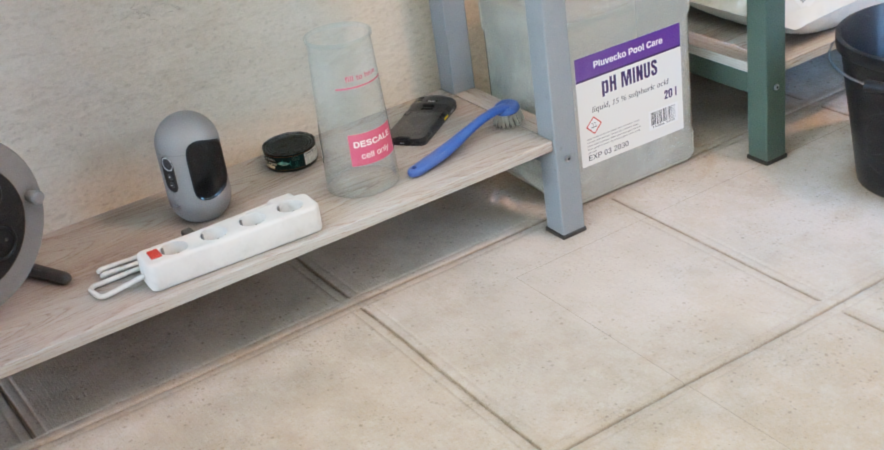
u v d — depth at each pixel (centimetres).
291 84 213.1
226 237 176.9
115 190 202.0
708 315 185.0
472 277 202.4
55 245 190.4
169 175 186.9
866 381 167.4
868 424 159.8
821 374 169.7
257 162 207.8
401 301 198.7
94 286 176.9
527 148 200.0
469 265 205.9
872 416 161.1
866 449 155.9
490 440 165.8
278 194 196.5
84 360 195.1
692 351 177.7
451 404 173.7
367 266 209.6
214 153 187.3
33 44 187.6
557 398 171.9
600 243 206.9
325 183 197.9
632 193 220.6
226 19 202.8
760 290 189.1
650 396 170.0
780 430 160.7
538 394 173.2
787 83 253.0
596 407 169.2
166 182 188.3
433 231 217.4
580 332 185.1
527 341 184.7
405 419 172.0
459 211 222.7
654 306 188.8
